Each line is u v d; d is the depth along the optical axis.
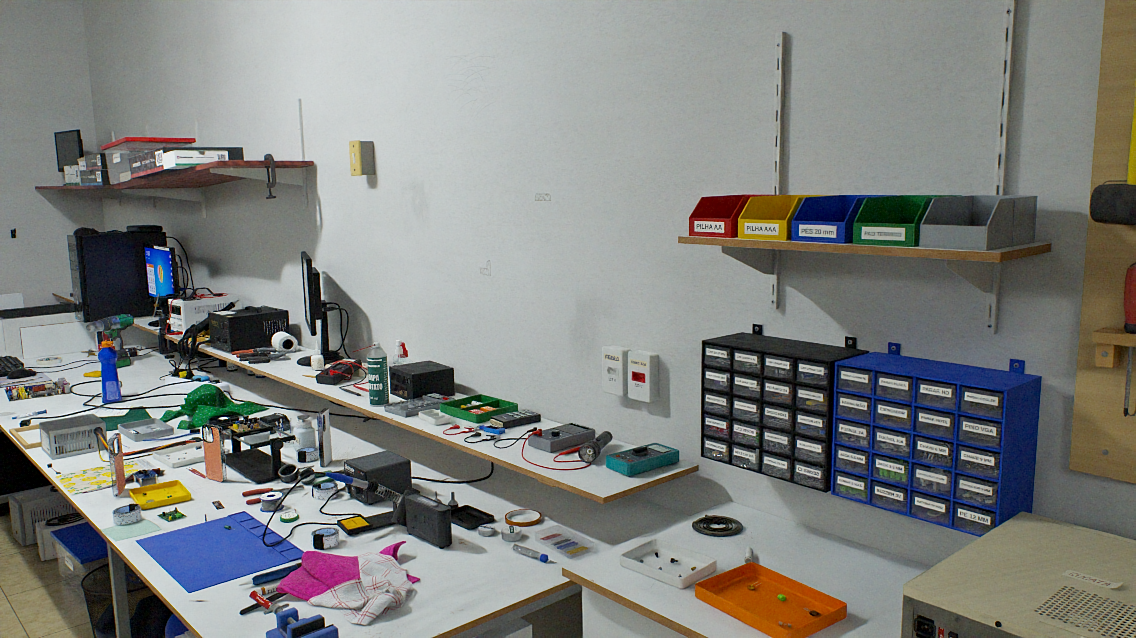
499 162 2.469
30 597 3.416
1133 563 1.227
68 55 5.340
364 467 2.182
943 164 1.533
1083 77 1.355
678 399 2.066
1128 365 1.303
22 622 3.221
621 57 2.074
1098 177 1.329
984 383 1.406
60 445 2.592
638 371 2.107
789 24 1.728
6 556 3.799
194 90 4.143
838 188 1.690
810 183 1.735
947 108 1.517
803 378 1.647
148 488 2.299
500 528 2.026
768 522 1.857
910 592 1.163
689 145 1.952
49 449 2.595
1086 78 1.352
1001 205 1.317
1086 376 1.374
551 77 2.265
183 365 3.903
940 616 1.137
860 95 1.634
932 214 1.390
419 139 2.759
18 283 5.296
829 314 1.737
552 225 2.331
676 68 1.954
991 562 1.236
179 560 1.875
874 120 1.619
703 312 1.978
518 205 2.428
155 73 4.523
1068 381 1.423
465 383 2.727
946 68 1.510
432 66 2.659
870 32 1.605
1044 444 1.462
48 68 5.279
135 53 4.723
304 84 3.299
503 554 1.885
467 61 2.525
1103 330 1.320
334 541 1.934
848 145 1.664
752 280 1.867
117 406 3.189
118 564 2.362
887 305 1.643
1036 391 1.443
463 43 2.529
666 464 1.977
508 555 1.880
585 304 2.270
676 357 2.055
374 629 1.578
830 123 1.687
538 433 2.132
